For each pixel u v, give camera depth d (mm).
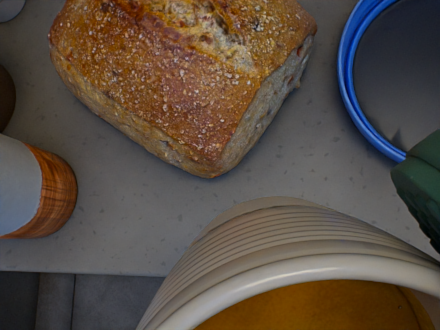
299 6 316
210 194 359
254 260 52
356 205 337
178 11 282
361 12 346
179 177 366
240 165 359
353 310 79
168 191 365
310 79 361
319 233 58
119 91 299
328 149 348
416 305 75
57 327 1059
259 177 354
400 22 353
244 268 51
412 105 338
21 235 338
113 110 312
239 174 357
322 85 359
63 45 321
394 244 57
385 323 80
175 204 362
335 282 78
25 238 359
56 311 1067
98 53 297
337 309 79
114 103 307
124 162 377
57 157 372
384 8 355
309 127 354
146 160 374
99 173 379
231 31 284
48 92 402
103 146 383
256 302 79
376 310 79
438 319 69
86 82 314
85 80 312
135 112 300
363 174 340
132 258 360
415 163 56
